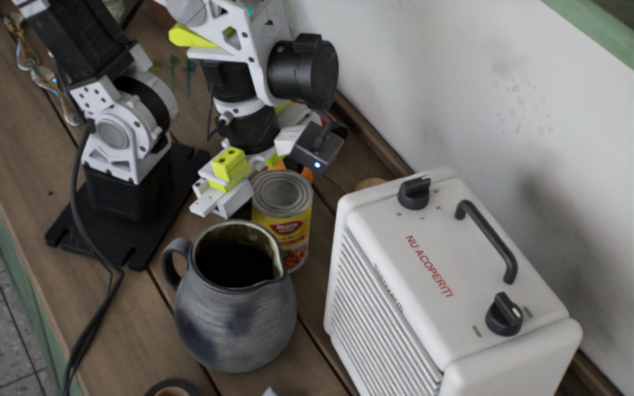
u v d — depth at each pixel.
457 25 0.925
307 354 0.915
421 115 1.048
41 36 0.872
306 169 1.052
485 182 0.976
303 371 0.900
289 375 0.895
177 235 1.021
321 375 0.898
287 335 0.867
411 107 1.062
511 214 0.953
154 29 1.315
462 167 1.007
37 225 1.016
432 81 1.002
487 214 0.778
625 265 0.821
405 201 0.768
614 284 0.844
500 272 0.728
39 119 1.149
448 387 0.666
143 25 1.321
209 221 1.041
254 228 0.855
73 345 0.902
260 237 0.856
